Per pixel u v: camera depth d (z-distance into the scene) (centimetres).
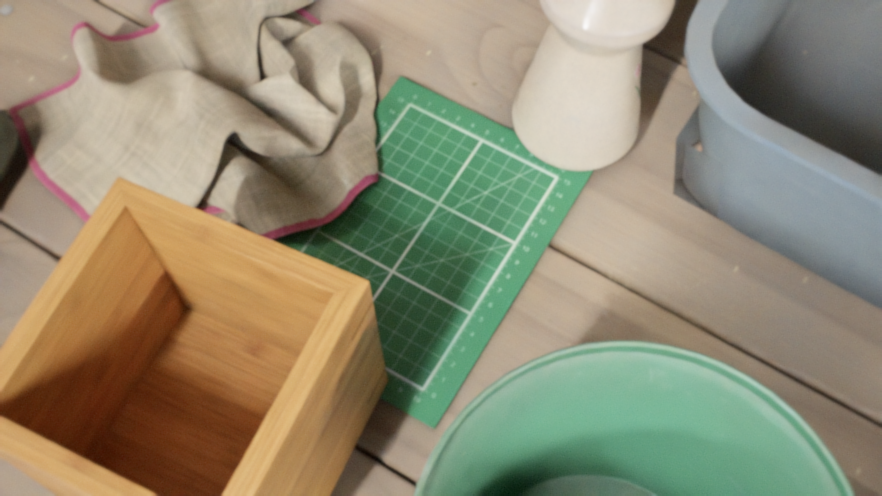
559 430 46.6
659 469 49.1
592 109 55.0
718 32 51.3
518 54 64.3
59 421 46.6
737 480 44.9
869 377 54.5
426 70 63.7
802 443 39.9
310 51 62.0
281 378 53.0
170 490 50.4
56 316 43.0
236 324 53.5
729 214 56.9
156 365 53.4
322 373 41.6
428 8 66.0
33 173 60.4
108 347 48.4
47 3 66.3
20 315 56.3
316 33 62.6
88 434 49.8
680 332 55.7
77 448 49.2
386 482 52.1
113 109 59.1
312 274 43.2
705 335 55.7
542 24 65.3
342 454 50.5
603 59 52.3
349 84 62.5
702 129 53.6
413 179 59.8
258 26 61.0
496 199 59.2
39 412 44.6
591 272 57.4
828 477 39.2
